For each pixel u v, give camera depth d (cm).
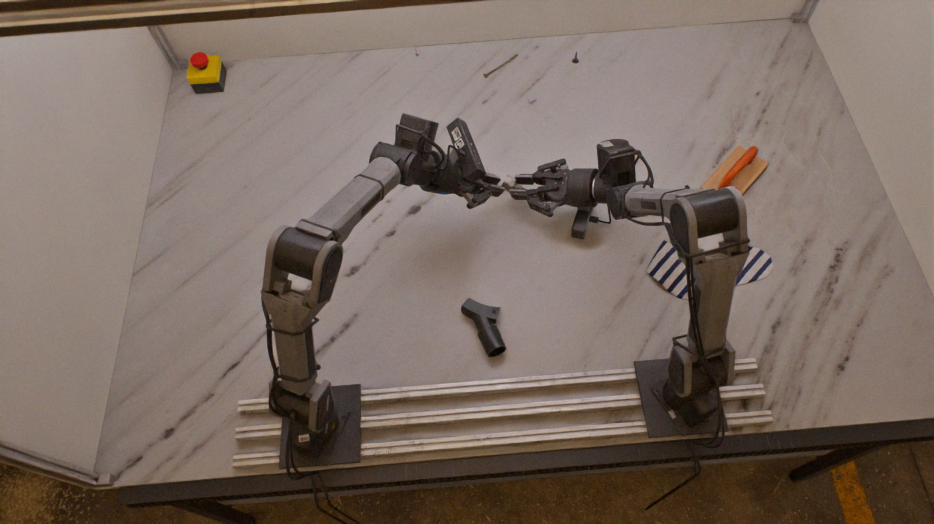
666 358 117.1
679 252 89.6
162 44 151.4
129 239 131.1
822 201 135.2
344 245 133.2
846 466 181.1
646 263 129.3
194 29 150.2
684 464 160.7
